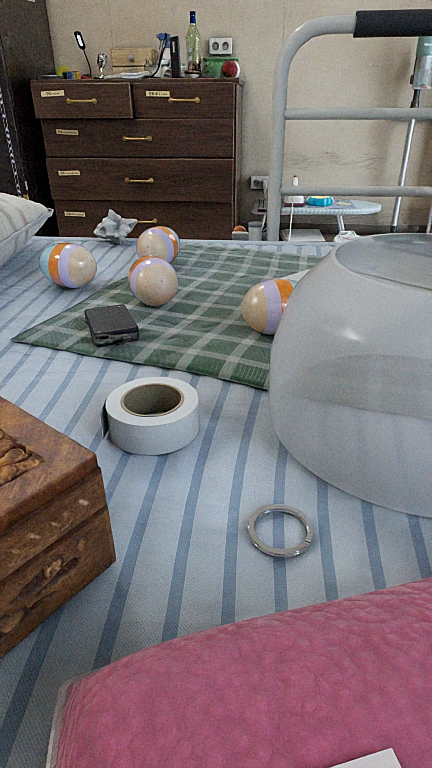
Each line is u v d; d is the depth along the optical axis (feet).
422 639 0.430
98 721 0.397
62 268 1.584
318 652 0.430
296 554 0.686
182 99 7.518
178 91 7.577
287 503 0.783
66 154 8.209
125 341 1.280
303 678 0.407
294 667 0.418
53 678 0.544
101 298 1.587
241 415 1.003
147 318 1.442
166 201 8.422
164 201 8.426
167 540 0.717
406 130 8.879
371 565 0.679
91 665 0.561
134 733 0.382
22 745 0.490
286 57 2.278
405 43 8.246
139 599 0.631
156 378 1.000
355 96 8.699
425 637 0.432
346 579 0.655
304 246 2.182
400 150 9.049
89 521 0.600
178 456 0.884
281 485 0.823
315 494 0.802
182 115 7.737
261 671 0.416
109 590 0.645
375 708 0.378
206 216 8.477
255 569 0.669
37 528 0.536
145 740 0.376
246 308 1.268
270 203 2.613
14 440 0.605
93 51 8.773
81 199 8.474
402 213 9.590
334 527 0.738
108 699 0.410
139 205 8.502
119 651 0.574
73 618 0.607
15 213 1.845
